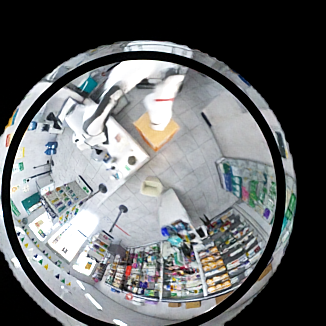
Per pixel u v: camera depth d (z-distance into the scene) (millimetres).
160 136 726
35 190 1822
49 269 918
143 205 2179
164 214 1238
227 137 775
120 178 916
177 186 1771
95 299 1021
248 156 548
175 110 1012
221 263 944
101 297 1406
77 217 3303
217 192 1632
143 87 808
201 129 1086
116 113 1140
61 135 1438
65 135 1444
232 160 964
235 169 830
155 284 1464
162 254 2371
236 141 638
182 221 982
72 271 2402
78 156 1752
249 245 697
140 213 2339
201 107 835
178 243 1002
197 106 849
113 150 768
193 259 1567
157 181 1410
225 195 1613
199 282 961
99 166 1824
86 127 199
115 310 748
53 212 1092
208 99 666
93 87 360
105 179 1978
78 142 327
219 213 1913
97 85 361
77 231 4359
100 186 2068
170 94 218
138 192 2009
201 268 1209
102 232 3120
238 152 727
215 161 1317
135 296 1298
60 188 1413
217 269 908
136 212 2345
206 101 714
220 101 365
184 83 592
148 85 718
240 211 1323
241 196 912
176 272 1546
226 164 1087
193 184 1676
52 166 2065
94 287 2408
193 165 1480
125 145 729
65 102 284
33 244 1282
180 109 979
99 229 3320
